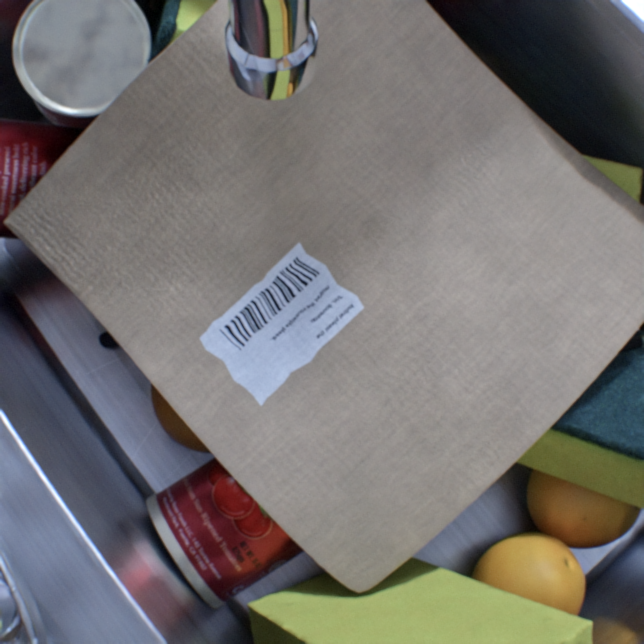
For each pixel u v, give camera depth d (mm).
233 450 420
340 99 419
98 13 402
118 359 505
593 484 417
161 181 420
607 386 423
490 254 422
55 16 396
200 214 428
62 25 398
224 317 437
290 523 407
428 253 423
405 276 422
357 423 412
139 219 428
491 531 480
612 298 409
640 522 483
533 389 399
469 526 481
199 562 406
